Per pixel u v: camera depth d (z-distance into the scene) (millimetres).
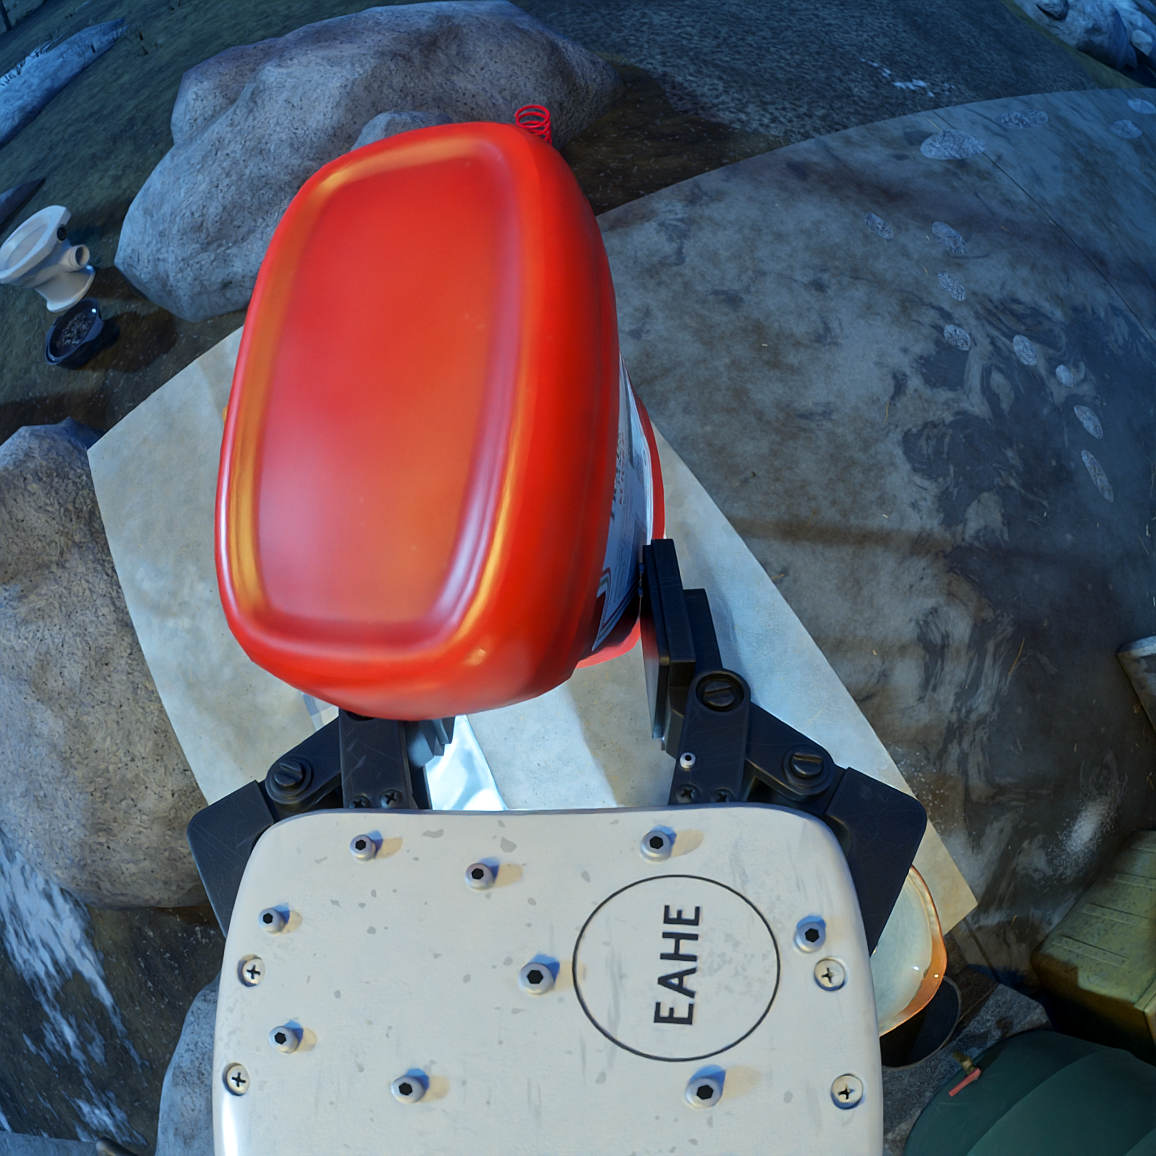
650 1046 63
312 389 69
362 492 66
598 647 120
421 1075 60
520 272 64
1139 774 1390
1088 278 1837
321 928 76
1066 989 1098
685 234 1820
